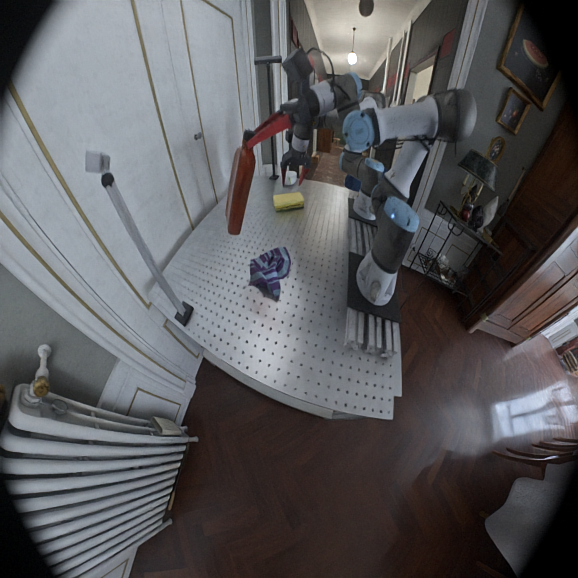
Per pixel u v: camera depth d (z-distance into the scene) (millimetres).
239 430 790
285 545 389
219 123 710
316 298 438
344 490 555
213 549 331
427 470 474
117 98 169
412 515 350
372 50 1922
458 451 444
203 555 295
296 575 280
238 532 418
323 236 590
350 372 322
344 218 671
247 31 503
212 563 278
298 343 370
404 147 232
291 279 477
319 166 3499
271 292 440
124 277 390
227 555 325
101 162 92
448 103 88
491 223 635
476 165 414
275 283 447
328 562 311
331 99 219
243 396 917
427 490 401
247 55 627
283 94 922
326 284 463
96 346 267
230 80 628
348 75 193
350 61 1916
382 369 314
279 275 484
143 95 247
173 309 425
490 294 654
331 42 2091
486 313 709
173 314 414
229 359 348
